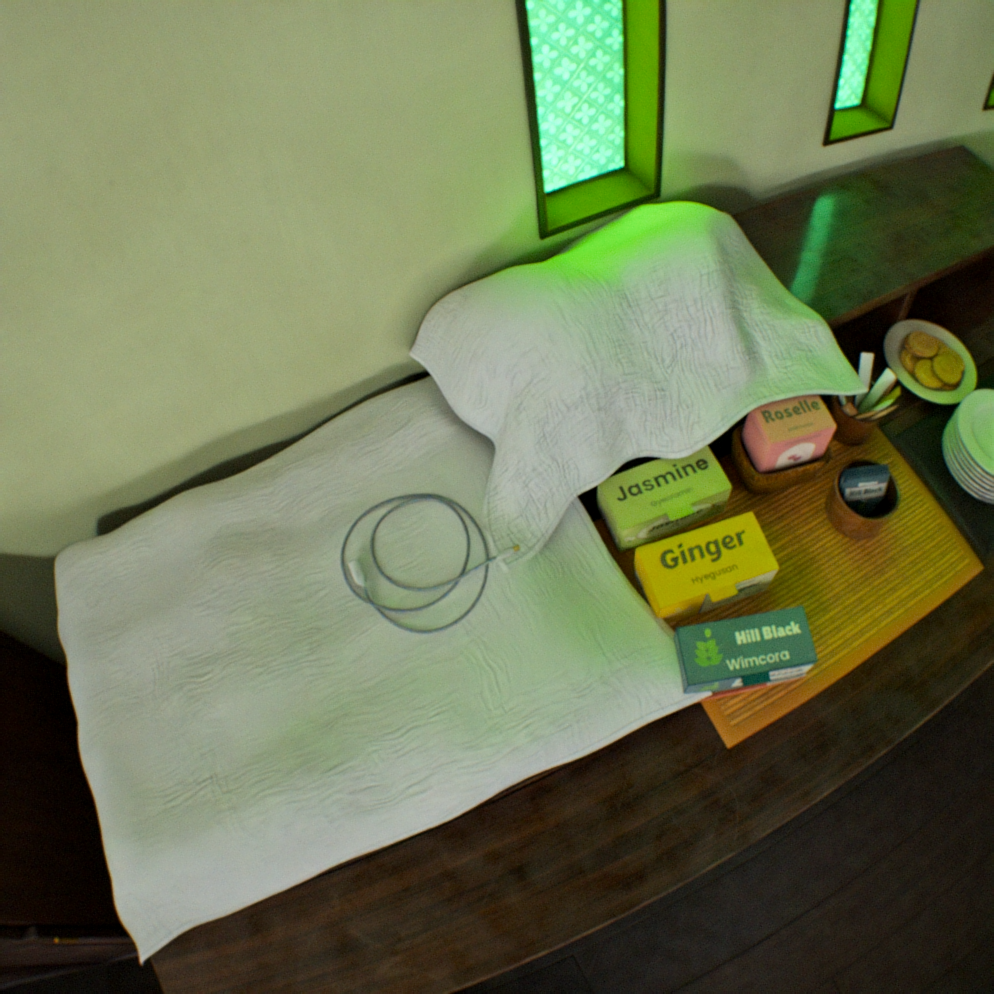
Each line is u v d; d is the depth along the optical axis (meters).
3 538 0.889
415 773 0.711
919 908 1.110
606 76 0.829
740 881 1.228
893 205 0.968
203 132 0.608
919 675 0.738
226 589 0.812
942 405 0.922
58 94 0.497
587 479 0.834
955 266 0.902
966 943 1.039
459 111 0.715
